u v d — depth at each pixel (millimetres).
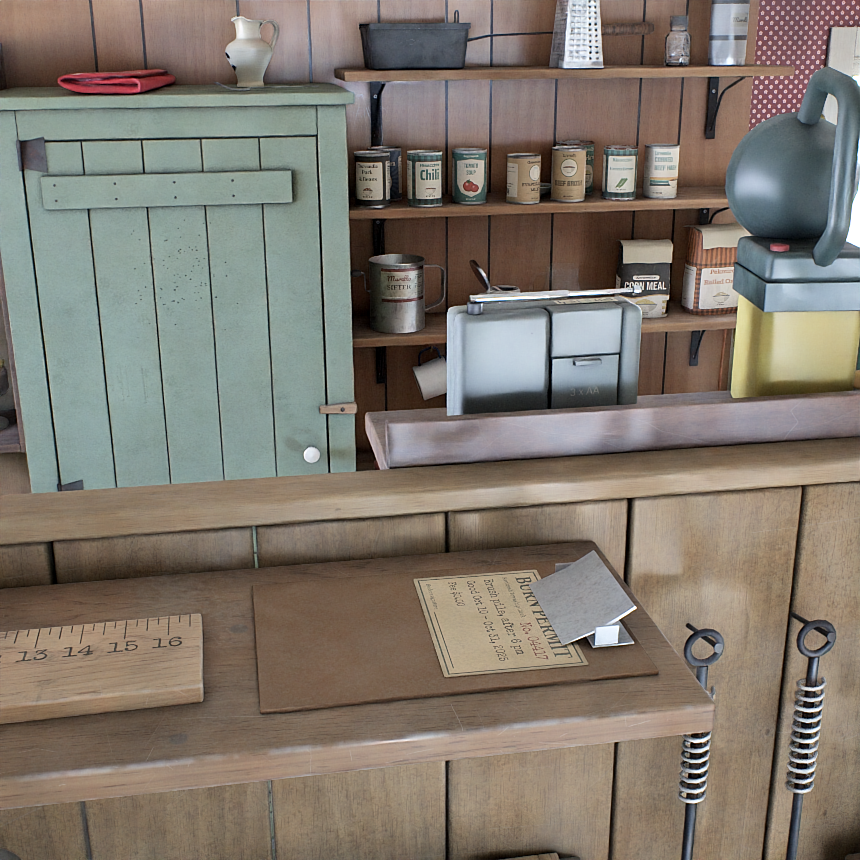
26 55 2397
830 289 880
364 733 601
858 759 941
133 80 2049
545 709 621
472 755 609
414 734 601
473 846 902
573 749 889
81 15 2390
